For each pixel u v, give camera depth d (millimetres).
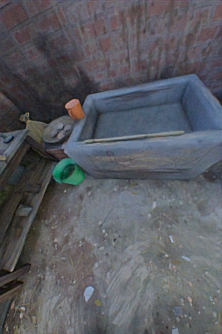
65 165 1078
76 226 897
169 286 589
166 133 477
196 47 641
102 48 700
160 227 751
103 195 984
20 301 711
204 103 567
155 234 737
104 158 664
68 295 674
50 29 635
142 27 596
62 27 627
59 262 787
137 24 586
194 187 830
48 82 932
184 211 765
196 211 746
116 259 717
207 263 598
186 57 690
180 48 658
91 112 890
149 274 637
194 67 735
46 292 707
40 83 948
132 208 865
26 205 900
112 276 675
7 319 671
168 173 785
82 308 626
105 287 654
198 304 525
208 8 502
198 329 481
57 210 1017
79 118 744
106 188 1013
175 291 573
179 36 611
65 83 929
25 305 693
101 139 560
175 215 766
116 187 994
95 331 562
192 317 507
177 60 713
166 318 528
